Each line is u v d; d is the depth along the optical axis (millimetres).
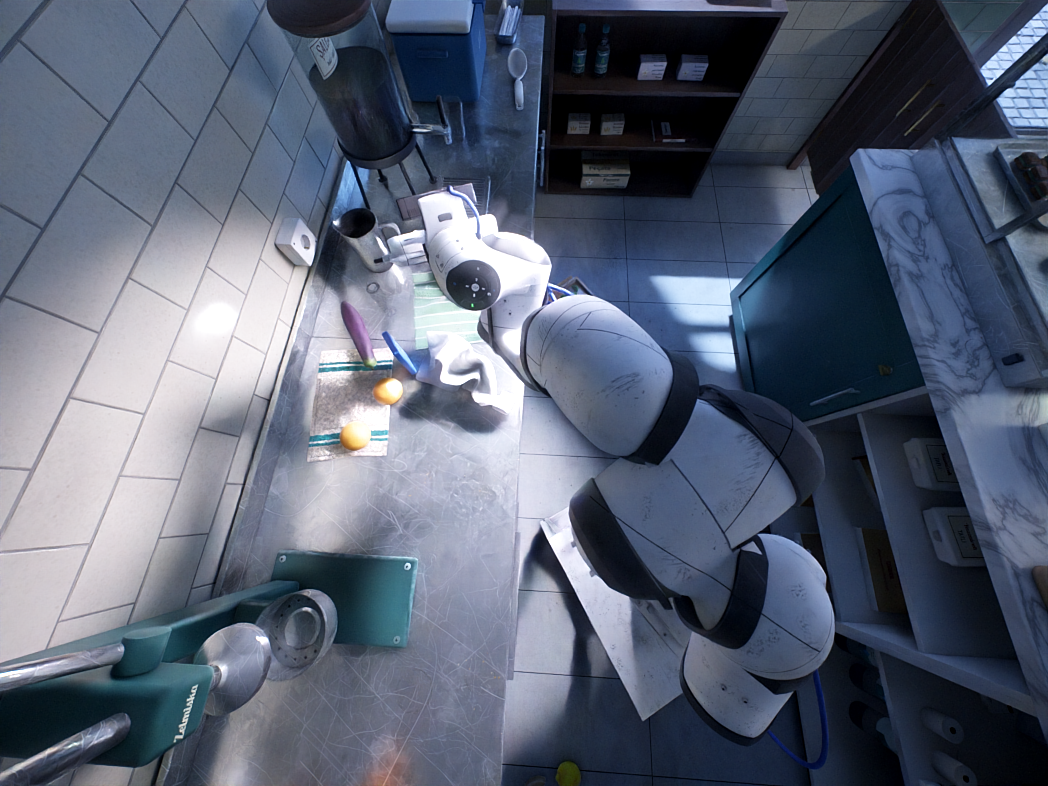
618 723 1388
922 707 992
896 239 1008
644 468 287
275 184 837
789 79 1872
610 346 279
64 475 483
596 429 273
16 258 430
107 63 510
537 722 1393
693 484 263
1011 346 849
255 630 440
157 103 577
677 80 1724
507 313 533
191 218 641
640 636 750
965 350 893
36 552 459
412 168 1155
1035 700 682
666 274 2066
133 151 547
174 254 614
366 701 693
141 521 581
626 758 1352
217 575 727
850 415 1165
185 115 622
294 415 886
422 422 875
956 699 997
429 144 1190
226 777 658
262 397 828
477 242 486
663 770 1339
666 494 267
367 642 711
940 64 1446
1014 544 747
